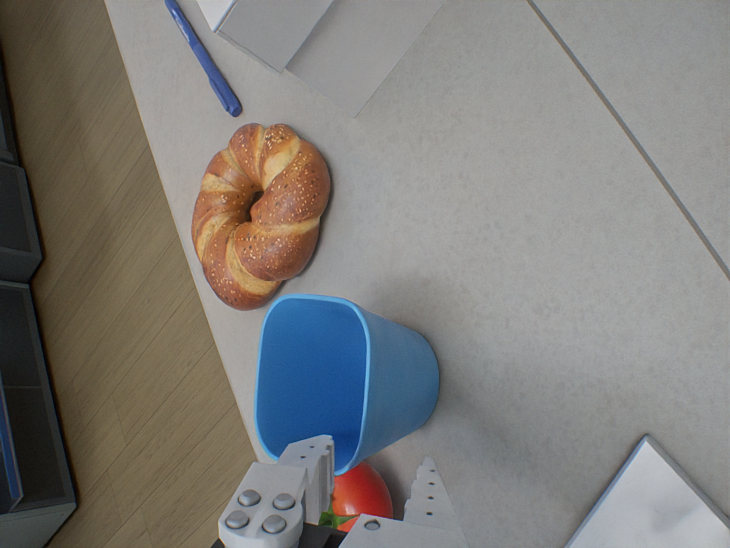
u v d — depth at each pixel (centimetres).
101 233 229.0
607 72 30.3
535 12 32.9
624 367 28.1
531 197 31.7
